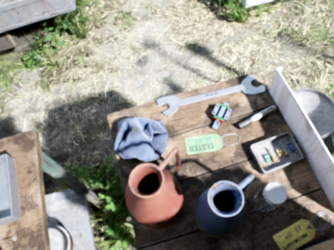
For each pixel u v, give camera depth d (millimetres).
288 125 854
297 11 2220
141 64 2103
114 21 2350
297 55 2013
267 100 898
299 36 2087
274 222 728
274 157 793
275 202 638
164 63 2087
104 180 1711
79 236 1297
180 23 2266
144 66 2092
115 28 2309
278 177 782
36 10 1738
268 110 863
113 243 1468
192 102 913
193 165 822
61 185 1721
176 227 746
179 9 2344
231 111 868
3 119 1993
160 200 631
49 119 1954
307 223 713
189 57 2092
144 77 2044
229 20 2202
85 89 2041
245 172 798
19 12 1713
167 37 2207
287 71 1956
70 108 1980
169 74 2036
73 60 2189
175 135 878
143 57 2133
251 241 712
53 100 2027
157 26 2274
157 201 629
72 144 1846
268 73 1962
